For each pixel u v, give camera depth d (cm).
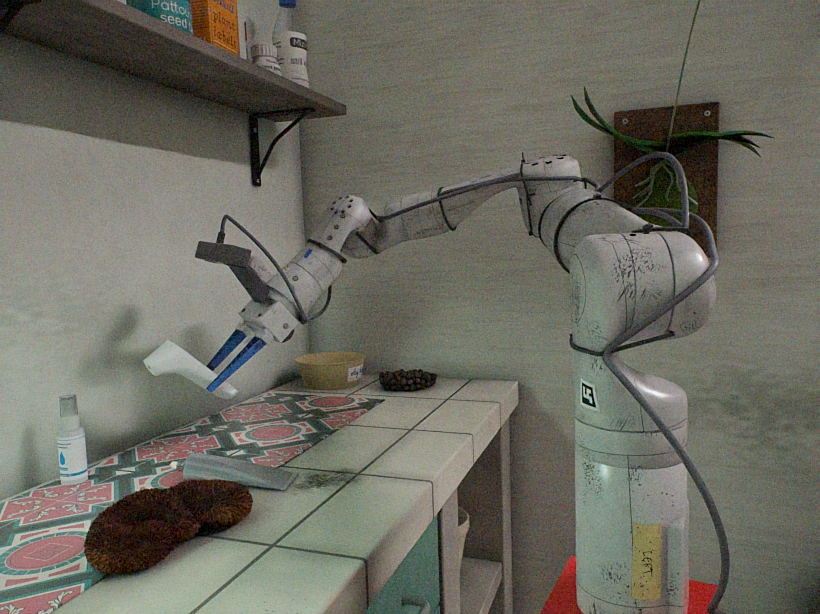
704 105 114.7
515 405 129.3
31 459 81.9
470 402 115.5
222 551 61.3
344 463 84.9
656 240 51.1
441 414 107.9
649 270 49.5
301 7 141.5
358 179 141.2
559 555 134.8
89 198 90.1
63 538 64.9
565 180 88.3
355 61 138.6
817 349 114.8
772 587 121.5
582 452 54.1
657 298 49.5
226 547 62.1
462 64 130.8
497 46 128.1
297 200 144.3
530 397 133.3
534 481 134.9
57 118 85.3
